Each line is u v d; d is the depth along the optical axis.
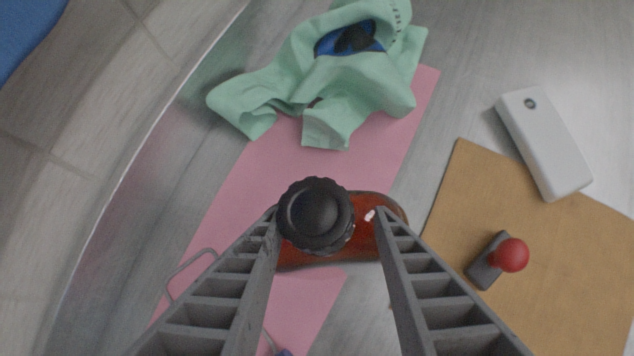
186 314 0.082
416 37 0.387
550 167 0.293
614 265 0.269
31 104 0.190
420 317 0.075
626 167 0.305
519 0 0.412
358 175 0.353
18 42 0.102
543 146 0.303
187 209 0.370
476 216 0.315
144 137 0.305
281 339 0.306
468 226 0.313
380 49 0.321
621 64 0.351
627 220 0.281
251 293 0.086
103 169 0.289
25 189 0.210
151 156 0.322
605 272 0.269
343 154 0.363
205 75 0.347
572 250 0.285
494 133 0.347
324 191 0.127
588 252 0.280
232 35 0.356
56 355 0.262
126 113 0.290
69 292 0.267
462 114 0.360
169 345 0.071
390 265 0.108
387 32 0.358
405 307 0.084
